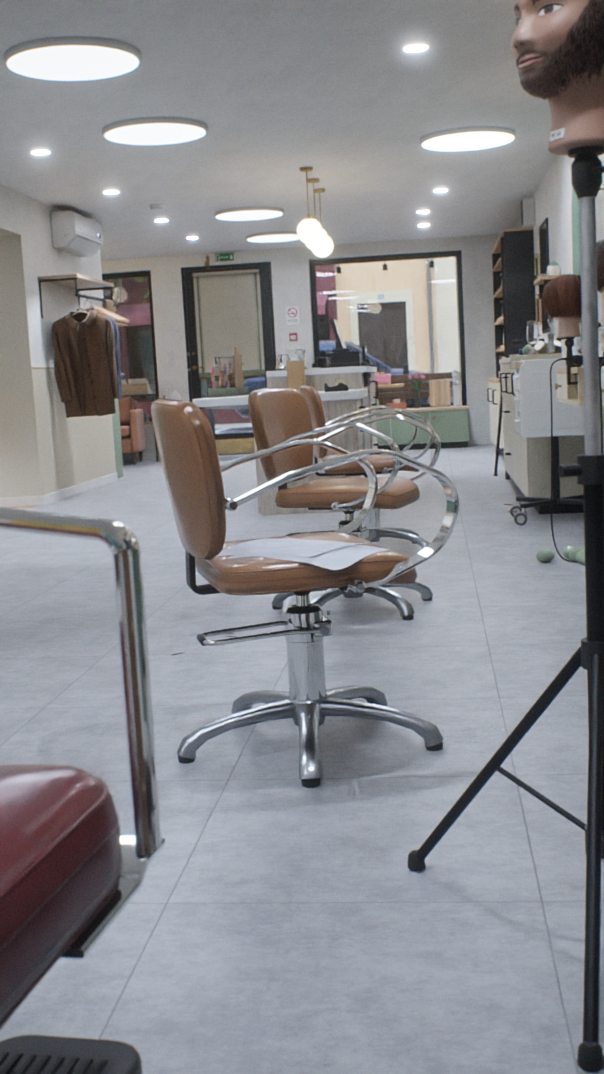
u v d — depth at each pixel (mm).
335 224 11575
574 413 6267
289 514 7497
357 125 7057
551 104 1606
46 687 3418
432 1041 1498
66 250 9683
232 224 11168
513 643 3652
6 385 8894
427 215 11271
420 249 13233
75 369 9243
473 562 5234
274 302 13484
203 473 2388
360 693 2889
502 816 2243
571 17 1520
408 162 8387
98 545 6497
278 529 6770
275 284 13456
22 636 4159
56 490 9329
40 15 4667
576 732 2732
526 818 2226
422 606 4309
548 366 6248
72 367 9240
